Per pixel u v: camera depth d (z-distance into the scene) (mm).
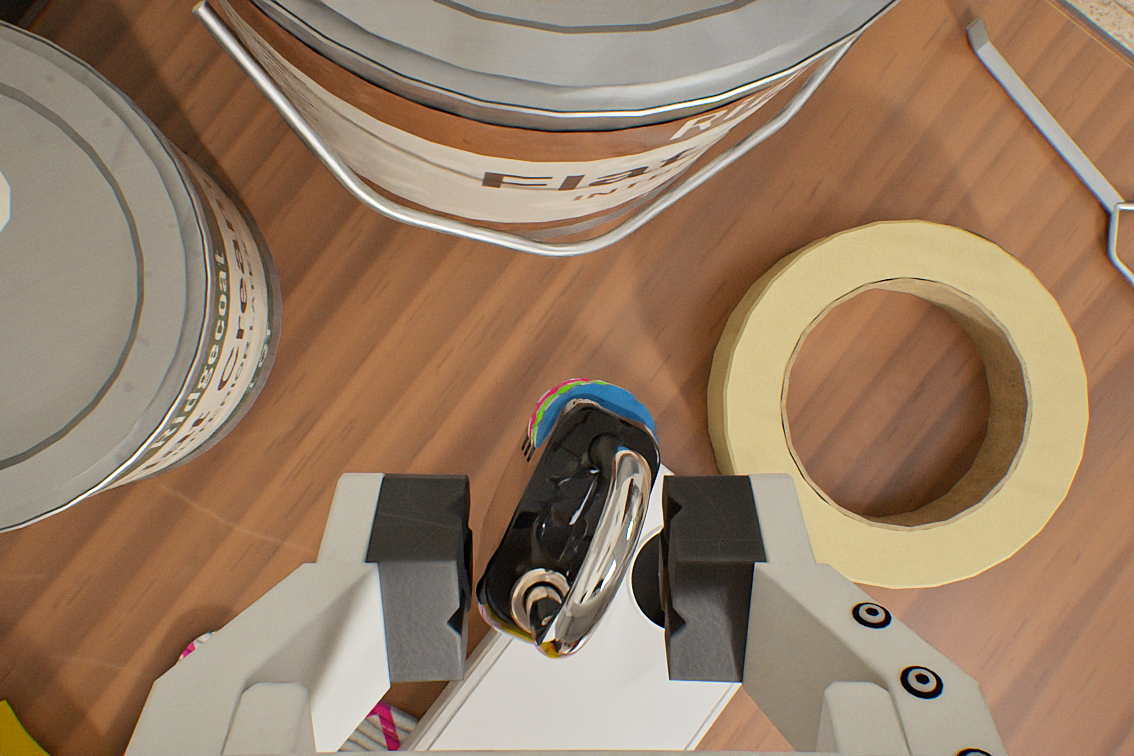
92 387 254
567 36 193
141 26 374
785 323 373
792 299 373
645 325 392
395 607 128
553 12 196
